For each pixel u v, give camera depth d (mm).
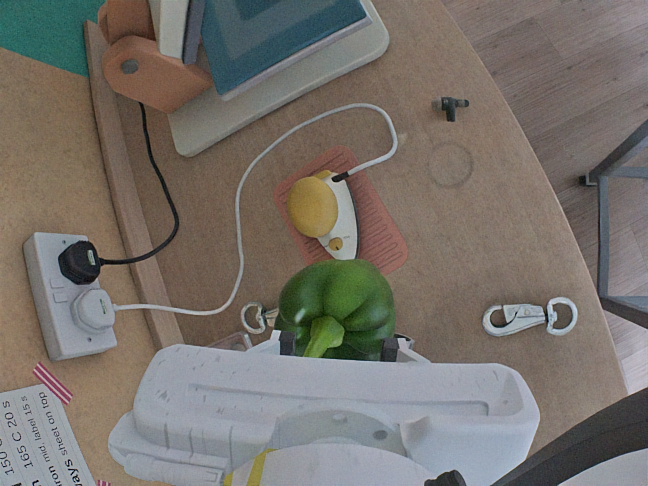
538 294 451
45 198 493
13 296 394
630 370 1097
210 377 204
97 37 703
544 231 452
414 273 503
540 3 1244
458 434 159
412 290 503
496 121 476
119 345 515
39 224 469
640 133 655
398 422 178
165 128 648
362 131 534
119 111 692
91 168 600
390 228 513
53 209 501
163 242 593
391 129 515
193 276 612
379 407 193
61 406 389
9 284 395
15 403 337
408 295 504
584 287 431
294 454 125
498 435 159
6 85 476
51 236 443
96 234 561
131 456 156
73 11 677
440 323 489
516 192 465
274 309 549
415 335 499
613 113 1155
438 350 488
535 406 177
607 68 1160
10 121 470
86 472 372
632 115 1129
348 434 170
